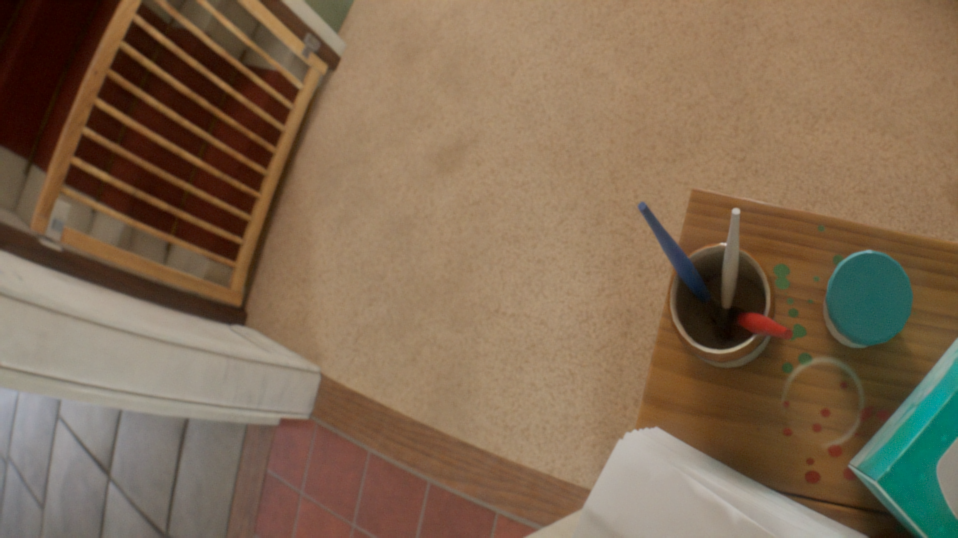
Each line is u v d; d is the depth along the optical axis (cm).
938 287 49.8
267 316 148.9
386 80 172.4
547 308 143.6
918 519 32.5
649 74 163.4
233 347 112.7
